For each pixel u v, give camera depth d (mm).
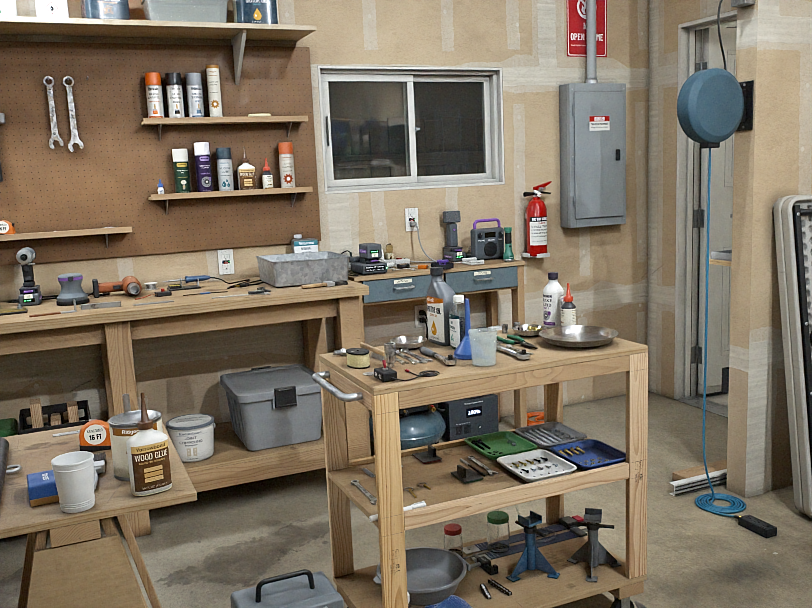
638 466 2323
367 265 3710
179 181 3527
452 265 3840
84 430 1881
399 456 2009
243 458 3336
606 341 2266
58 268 3474
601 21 4395
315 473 3756
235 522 3260
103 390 3616
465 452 2500
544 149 4361
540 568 2420
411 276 3775
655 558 2813
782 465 3338
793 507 3170
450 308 2370
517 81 4241
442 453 2500
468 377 2058
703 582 2640
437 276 2407
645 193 4670
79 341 3018
